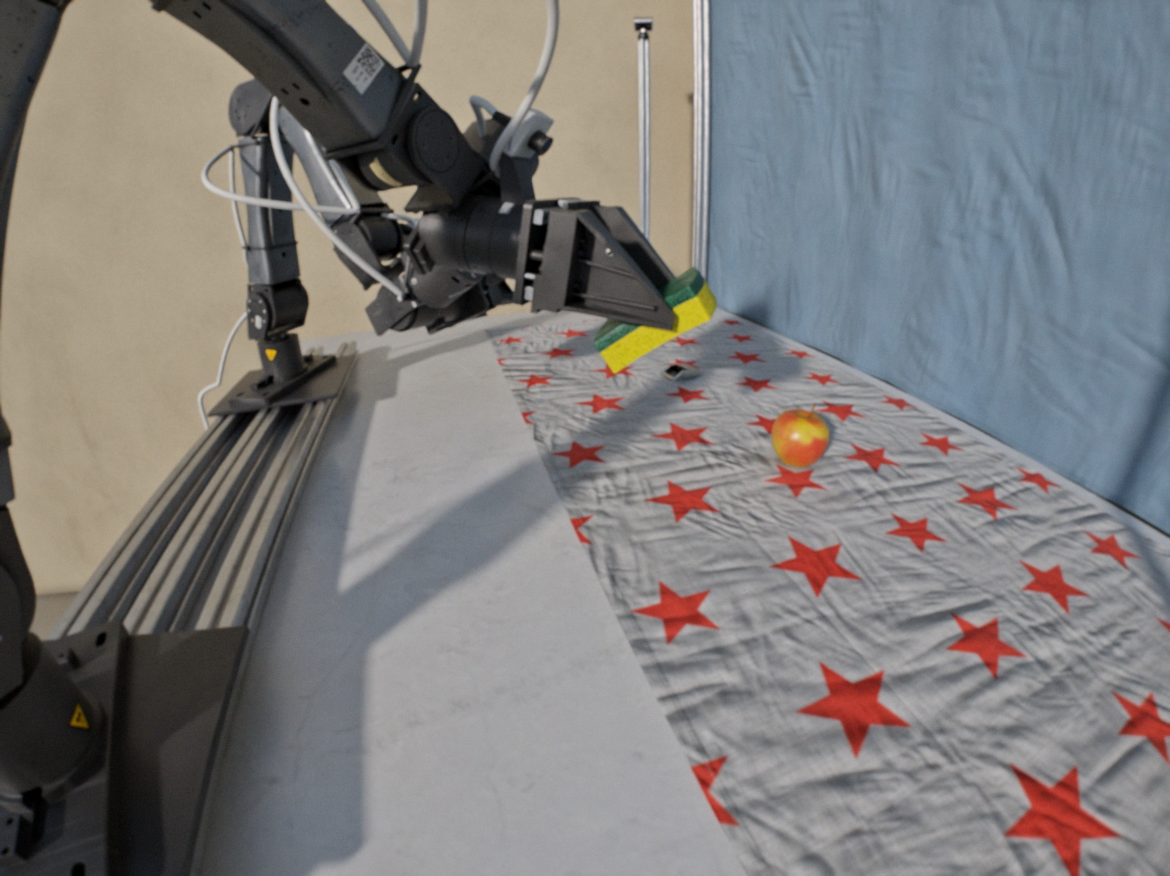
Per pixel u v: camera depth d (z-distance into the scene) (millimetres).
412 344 949
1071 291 413
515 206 348
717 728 242
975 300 547
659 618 322
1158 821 132
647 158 1047
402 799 204
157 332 1029
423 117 278
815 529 401
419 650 296
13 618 120
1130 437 371
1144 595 272
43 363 930
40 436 989
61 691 148
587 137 1185
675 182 1302
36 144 730
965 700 233
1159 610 254
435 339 975
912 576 337
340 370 702
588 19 1049
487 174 368
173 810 149
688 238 1383
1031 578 315
